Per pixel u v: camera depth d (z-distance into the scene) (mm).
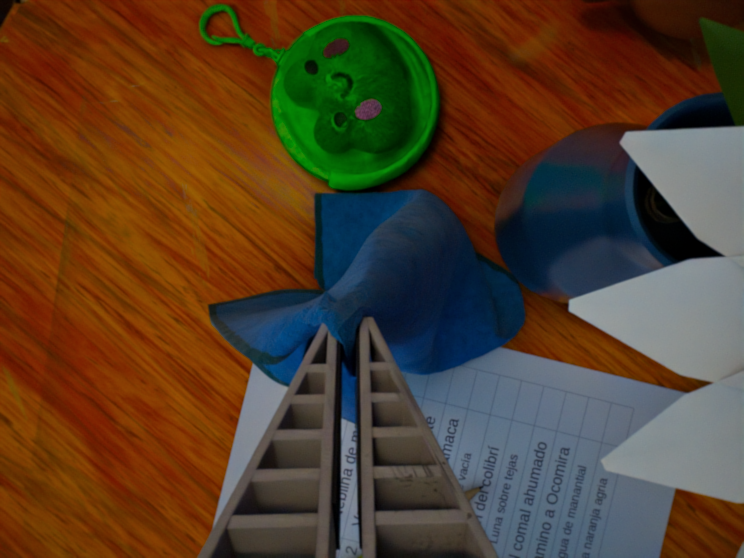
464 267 378
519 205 299
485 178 402
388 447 159
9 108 410
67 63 409
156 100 408
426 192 365
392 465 163
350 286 215
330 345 186
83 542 406
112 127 408
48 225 408
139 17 408
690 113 205
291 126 380
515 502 400
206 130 407
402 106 358
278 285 405
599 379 399
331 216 396
